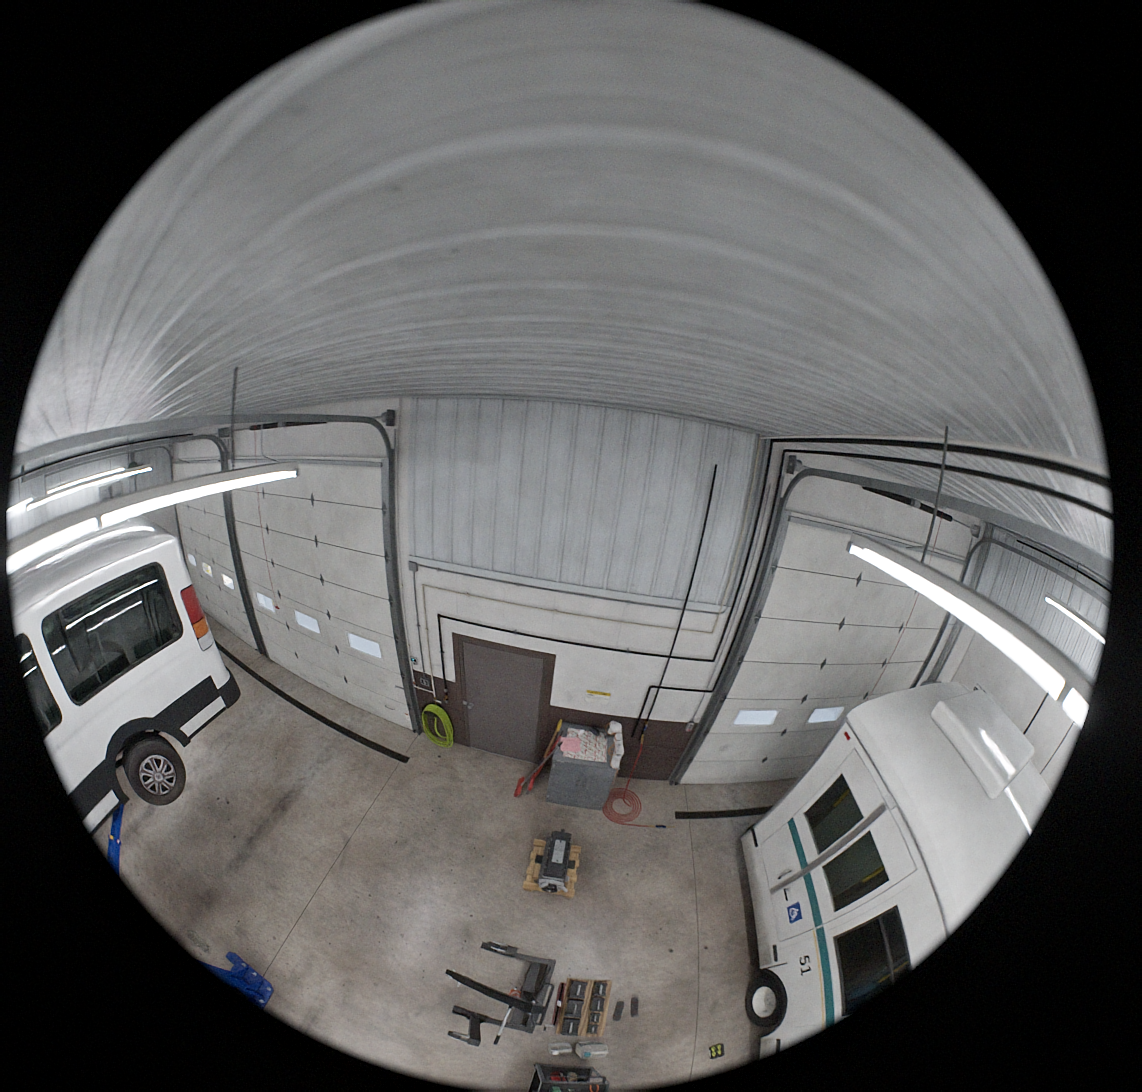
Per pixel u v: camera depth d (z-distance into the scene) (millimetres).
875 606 2534
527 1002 508
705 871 2274
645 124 145
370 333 918
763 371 952
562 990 951
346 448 3057
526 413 2681
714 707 3133
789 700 3019
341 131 101
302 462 3099
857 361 567
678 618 2998
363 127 109
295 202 197
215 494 3703
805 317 484
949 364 287
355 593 3522
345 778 2992
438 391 2507
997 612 307
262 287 407
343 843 2109
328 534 3355
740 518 2625
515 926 1685
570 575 3045
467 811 3050
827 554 2514
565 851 2254
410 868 2114
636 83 83
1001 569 1817
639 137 163
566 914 1873
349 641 3840
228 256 234
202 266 209
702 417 2434
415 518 3144
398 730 4073
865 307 324
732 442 2474
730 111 88
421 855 2317
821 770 1756
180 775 931
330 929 1000
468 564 3188
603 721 3517
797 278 351
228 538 3890
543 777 3740
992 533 1798
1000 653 1527
